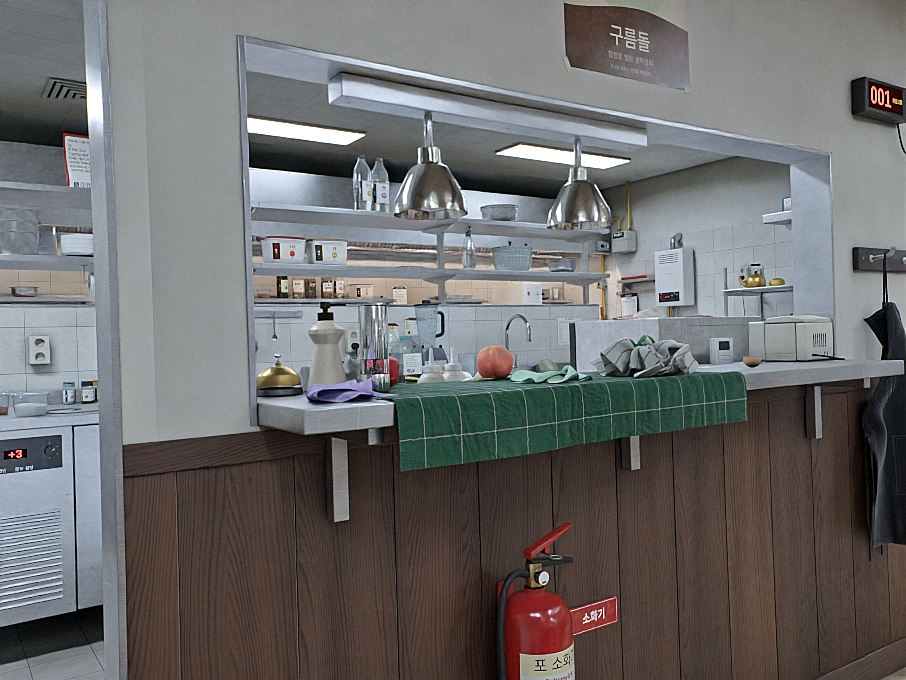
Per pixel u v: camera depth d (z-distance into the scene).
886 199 2.492
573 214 1.760
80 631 3.021
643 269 7.572
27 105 4.759
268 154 6.111
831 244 2.307
